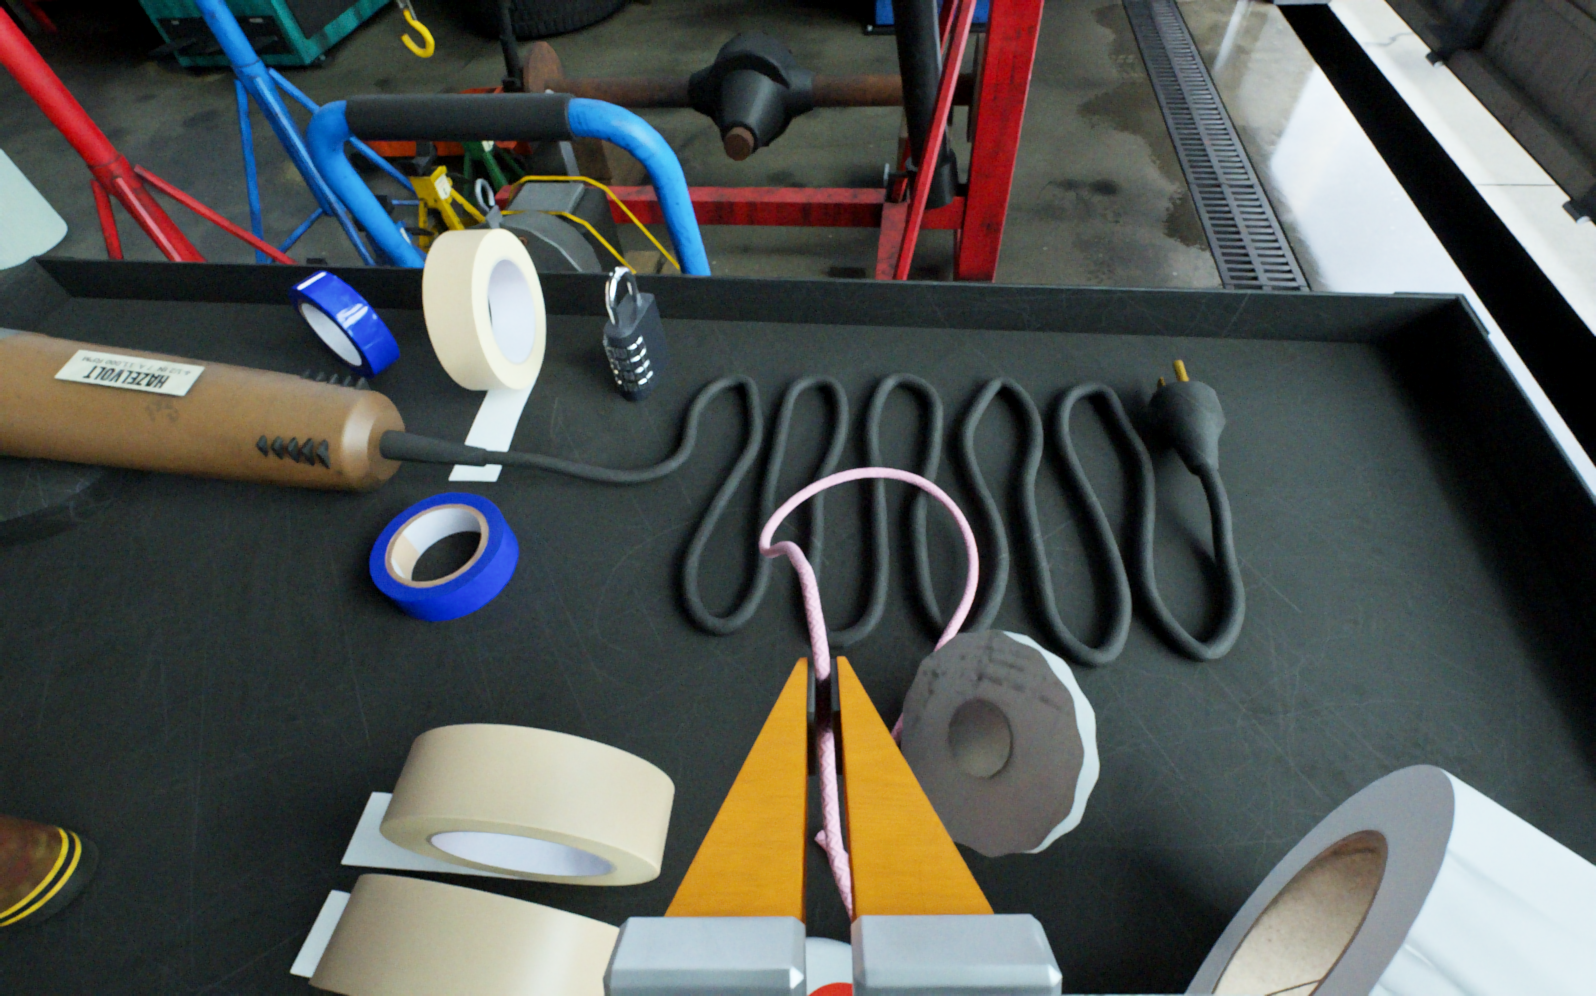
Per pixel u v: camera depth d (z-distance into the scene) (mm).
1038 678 243
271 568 366
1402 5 1950
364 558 366
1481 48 1705
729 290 447
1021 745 242
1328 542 334
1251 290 399
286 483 362
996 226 1481
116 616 355
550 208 1574
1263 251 1883
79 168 2655
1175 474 364
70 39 3542
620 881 254
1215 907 249
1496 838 156
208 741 311
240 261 2188
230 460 348
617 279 376
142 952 263
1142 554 328
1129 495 358
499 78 2899
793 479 379
